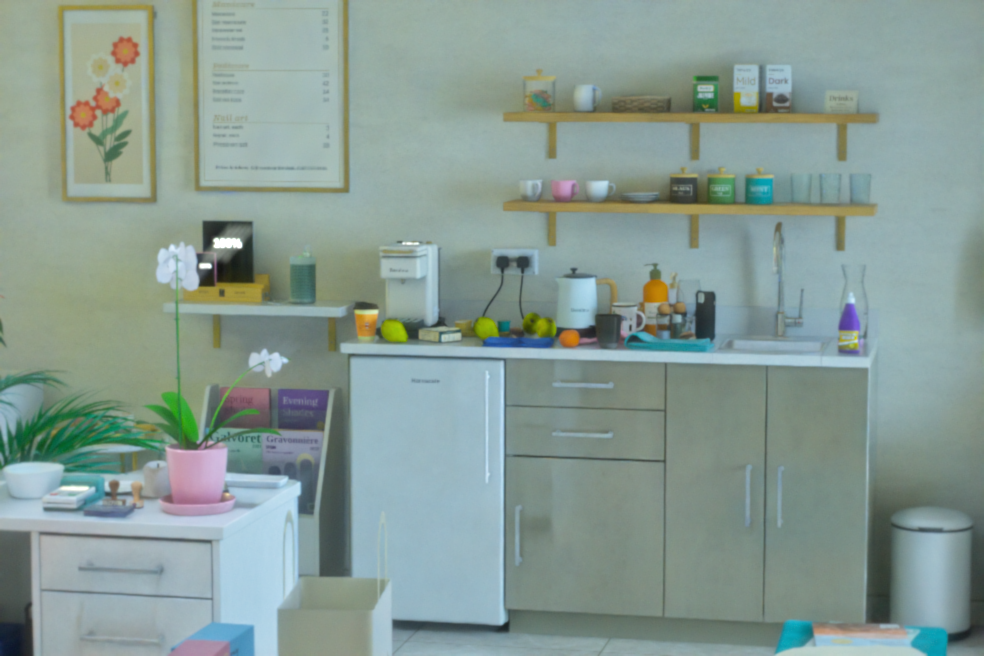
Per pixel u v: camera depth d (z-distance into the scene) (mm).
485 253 7369
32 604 5387
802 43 7080
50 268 7699
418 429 6959
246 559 5029
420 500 6982
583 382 6840
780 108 6994
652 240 7247
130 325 7659
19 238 7711
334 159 7431
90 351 7700
